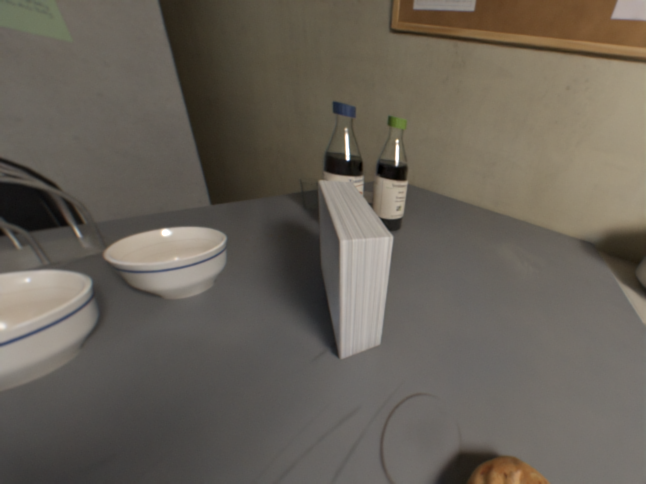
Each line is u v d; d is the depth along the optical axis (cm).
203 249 24.1
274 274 26.7
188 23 97.4
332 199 20.2
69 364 15.1
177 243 22.9
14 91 59.1
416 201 65.2
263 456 13.2
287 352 18.9
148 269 18.0
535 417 18.6
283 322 21.3
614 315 34.6
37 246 20.3
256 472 12.6
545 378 22.0
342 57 76.5
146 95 78.1
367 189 65.3
